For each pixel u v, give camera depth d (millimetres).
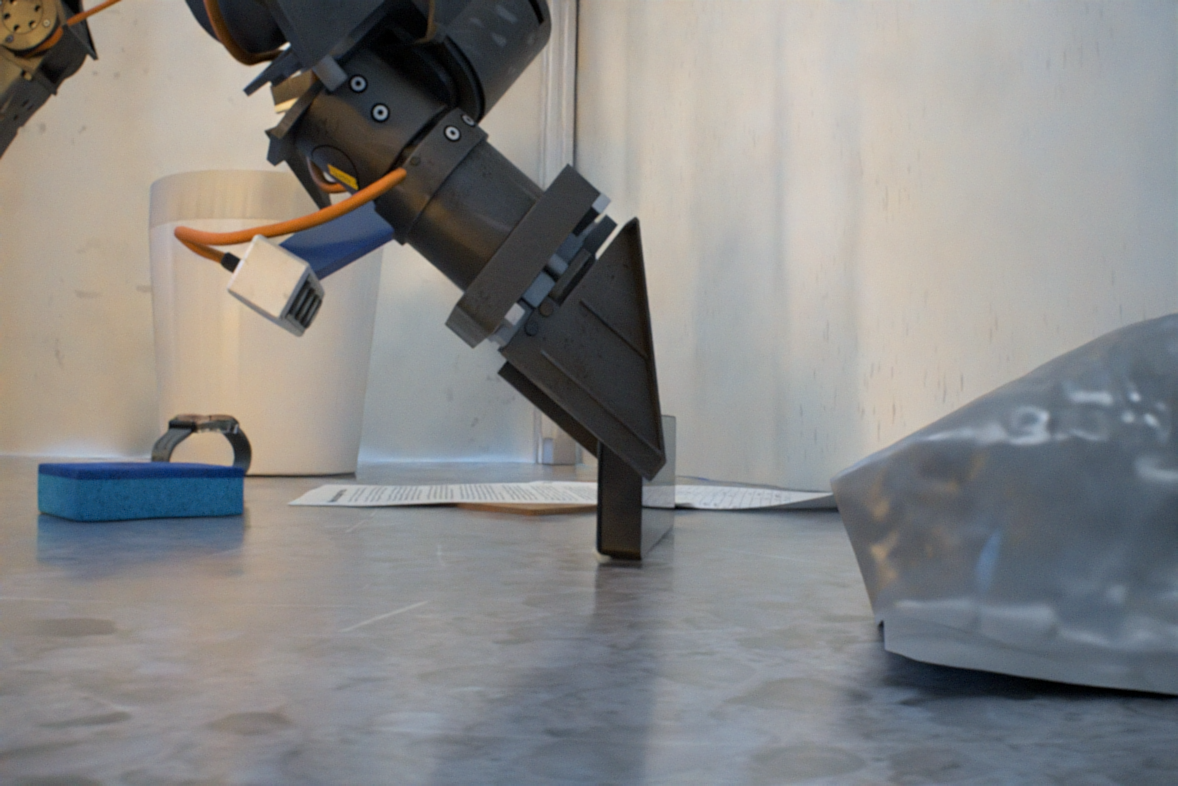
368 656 240
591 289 417
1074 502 267
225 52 1347
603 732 184
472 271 429
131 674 210
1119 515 258
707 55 1148
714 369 1113
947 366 780
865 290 860
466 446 1481
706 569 405
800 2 966
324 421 993
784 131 987
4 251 1227
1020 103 701
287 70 421
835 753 172
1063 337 664
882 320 845
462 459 1477
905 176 829
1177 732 175
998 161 724
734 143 1083
